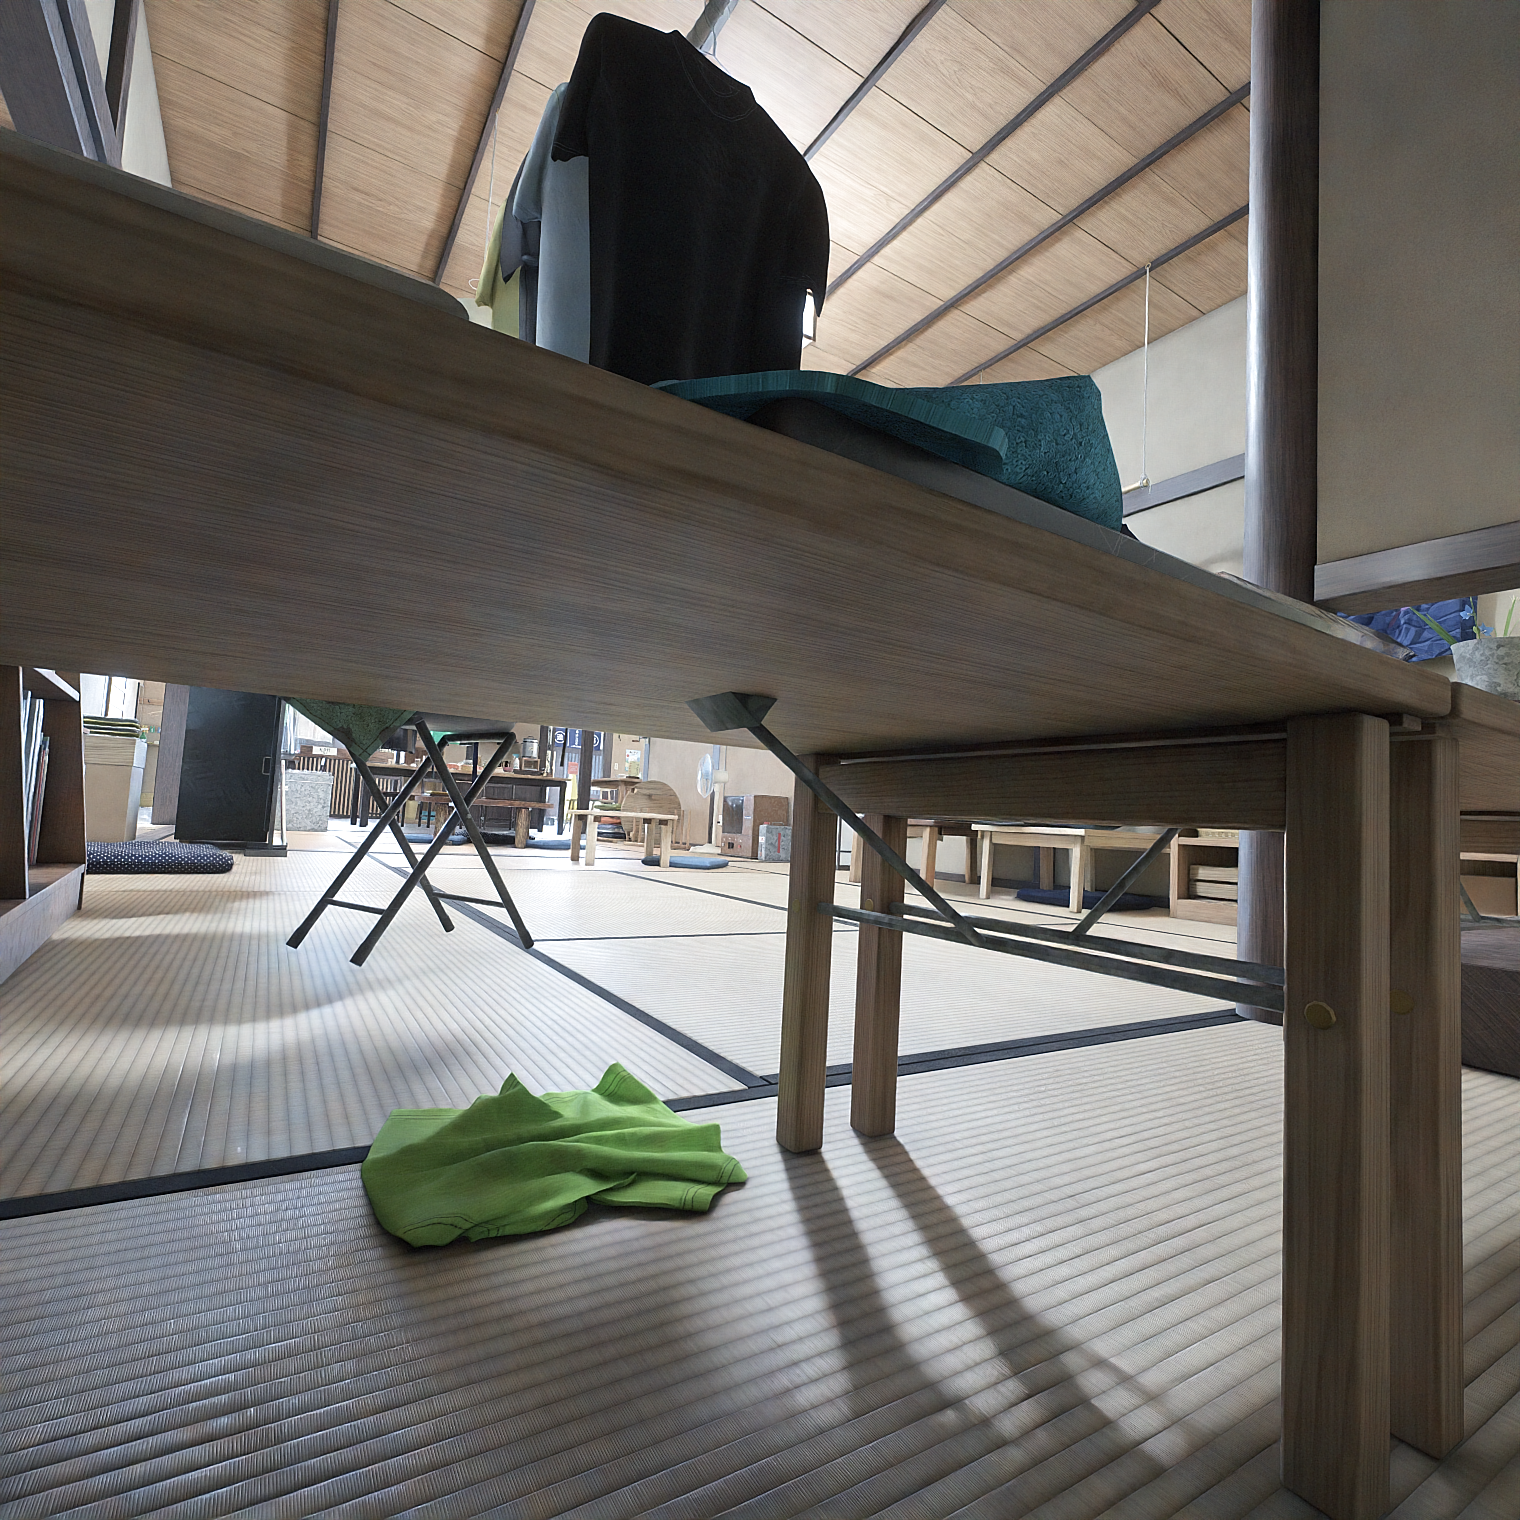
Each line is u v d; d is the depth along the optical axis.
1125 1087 0.871
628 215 1.236
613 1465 0.328
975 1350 0.413
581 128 1.166
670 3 2.265
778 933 1.932
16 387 0.127
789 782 5.926
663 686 0.382
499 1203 0.504
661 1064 0.862
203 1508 0.298
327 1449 0.328
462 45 2.425
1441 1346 0.356
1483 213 1.102
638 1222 0.524
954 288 3.388
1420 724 0.351
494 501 0.163
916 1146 0.676
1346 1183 0.323
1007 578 0.198
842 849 4.878
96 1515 0.292
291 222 3.215
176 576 0.234
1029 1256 0.509
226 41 2.456
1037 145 2.666
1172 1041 1.087
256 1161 0.582
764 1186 0.586
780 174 1.417
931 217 3.001
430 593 0.237
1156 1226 0.558
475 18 2.341
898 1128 0.715
